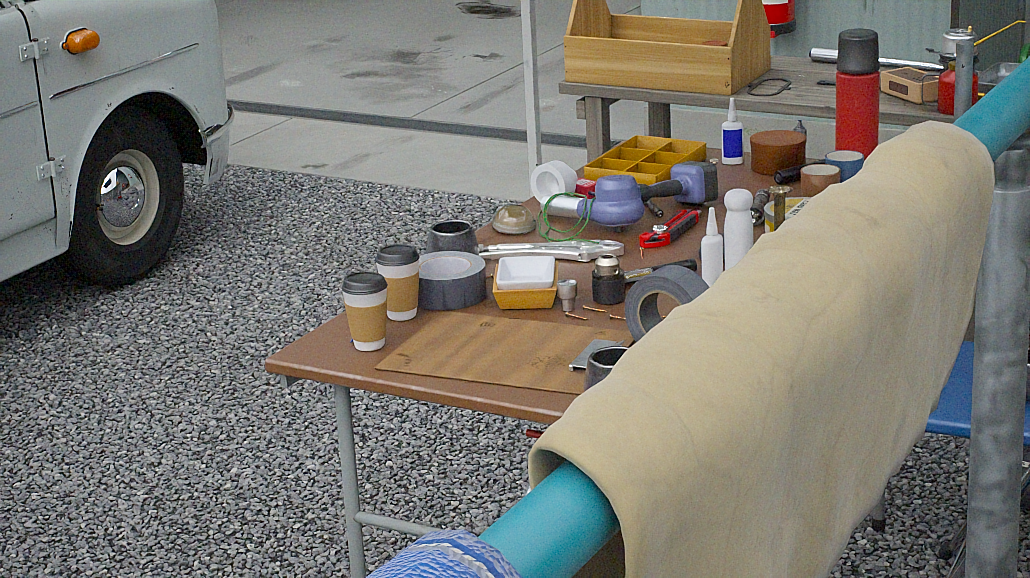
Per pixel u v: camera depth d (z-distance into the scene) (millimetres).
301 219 5576
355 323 2718
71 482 3989
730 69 4249
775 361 712
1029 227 1078
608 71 4396
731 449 674
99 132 4905
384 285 2711
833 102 4175
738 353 702
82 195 4875
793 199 3155
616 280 2853
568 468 627
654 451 637
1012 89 1043
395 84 7019
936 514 3681
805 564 795
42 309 4979
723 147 3501
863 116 3326
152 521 3807
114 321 4870
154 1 4947
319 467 4003
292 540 3698
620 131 6283
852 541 3587
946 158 914
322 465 4009
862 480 840
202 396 4397
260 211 5669
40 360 4655
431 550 551
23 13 4588
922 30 5584
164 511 3855
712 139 6032
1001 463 1126
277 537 3723
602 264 2850
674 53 4300
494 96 6787
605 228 3201
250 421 4242
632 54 4352
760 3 4359
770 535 735
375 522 2829
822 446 783
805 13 5744
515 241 3161
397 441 4110
